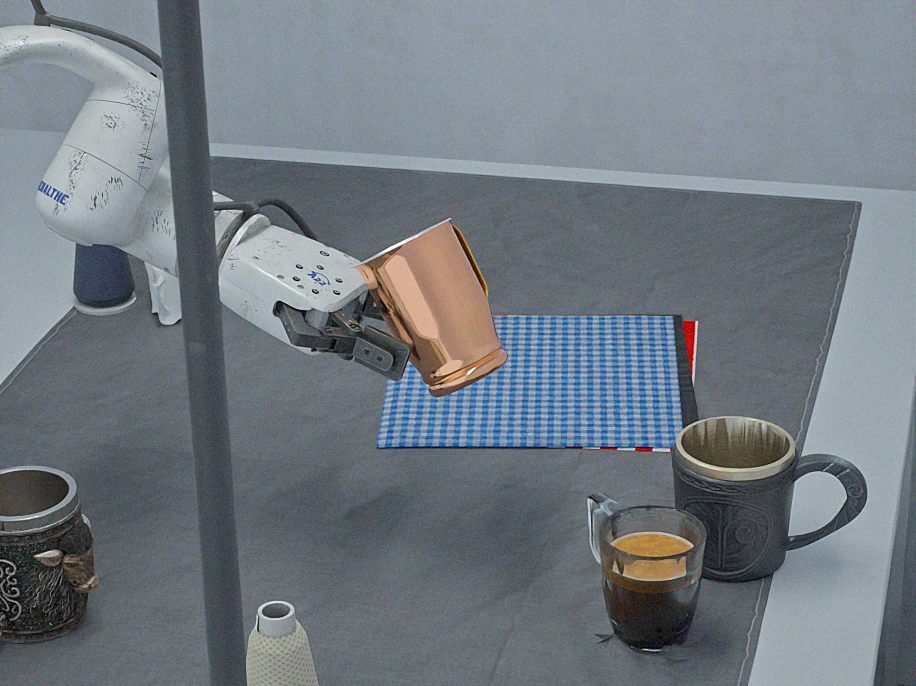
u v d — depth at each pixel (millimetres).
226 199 1855
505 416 2085
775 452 1849
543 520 1923
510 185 2592
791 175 2830
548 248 2431
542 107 2866
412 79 2890
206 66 2946
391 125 2923
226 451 1080
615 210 2520
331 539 1903
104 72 1779
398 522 1925
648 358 2184
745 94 2800
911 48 2729
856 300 2302
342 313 1800
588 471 1997
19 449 2054
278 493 1973
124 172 1781
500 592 1824
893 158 2791
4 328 2283
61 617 1770
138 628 1788
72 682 1723
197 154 1014
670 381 2141
